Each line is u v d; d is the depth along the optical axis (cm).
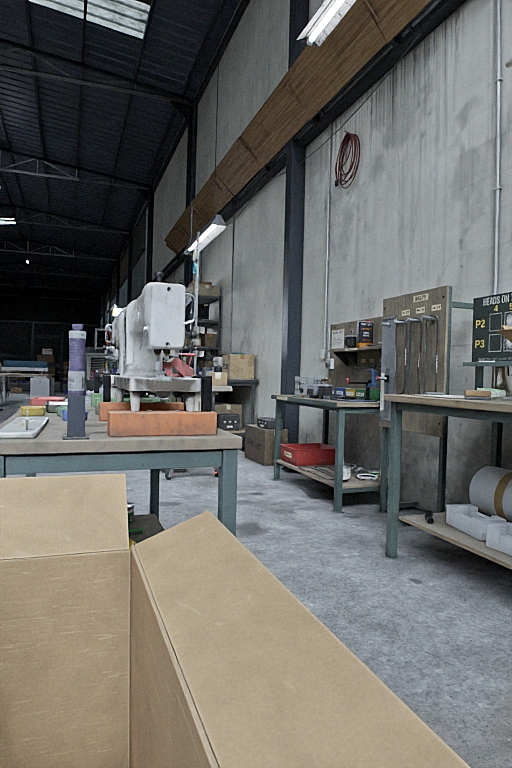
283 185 552.0
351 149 417.5
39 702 80.7
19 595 79.2
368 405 322.6
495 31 272.2
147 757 66.7
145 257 1568.8
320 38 287.8
